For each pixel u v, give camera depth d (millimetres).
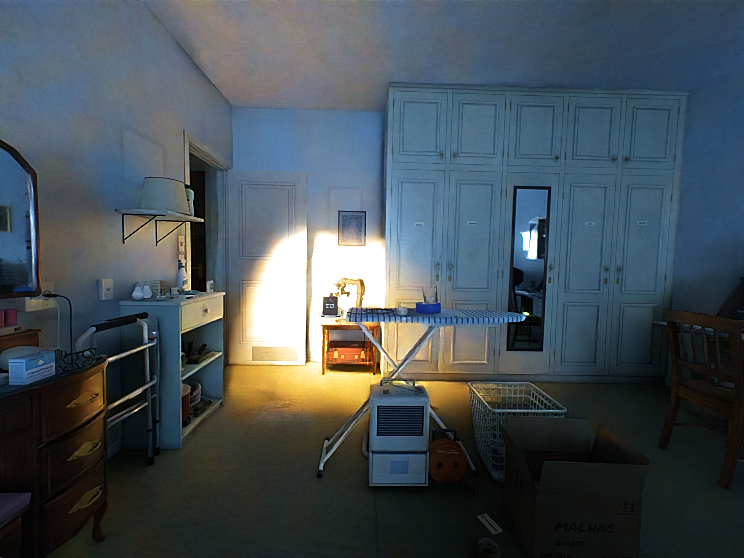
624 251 3256
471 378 3328
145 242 2257
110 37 1938
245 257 3604
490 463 1973
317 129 3706
